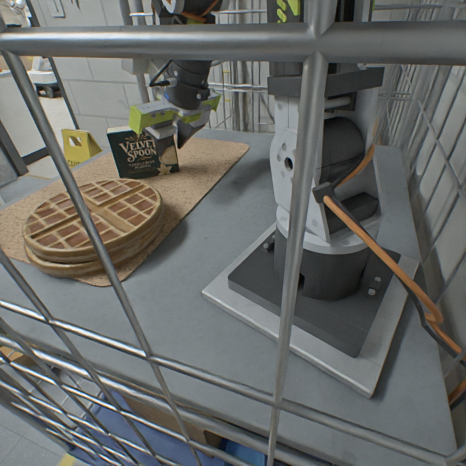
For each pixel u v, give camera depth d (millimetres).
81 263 327
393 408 222
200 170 553
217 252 369
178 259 361
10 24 5534
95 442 487
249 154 614
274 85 217
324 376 243
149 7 1306
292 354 259
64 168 88
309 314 260
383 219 417
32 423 625
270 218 426
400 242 376
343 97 223
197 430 612
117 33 57
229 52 52
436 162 506
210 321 288
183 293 317
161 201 395
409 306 297
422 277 328
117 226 357
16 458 907
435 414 219
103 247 109
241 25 50
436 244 431
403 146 629
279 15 190
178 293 318
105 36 58
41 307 173
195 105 439
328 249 233
